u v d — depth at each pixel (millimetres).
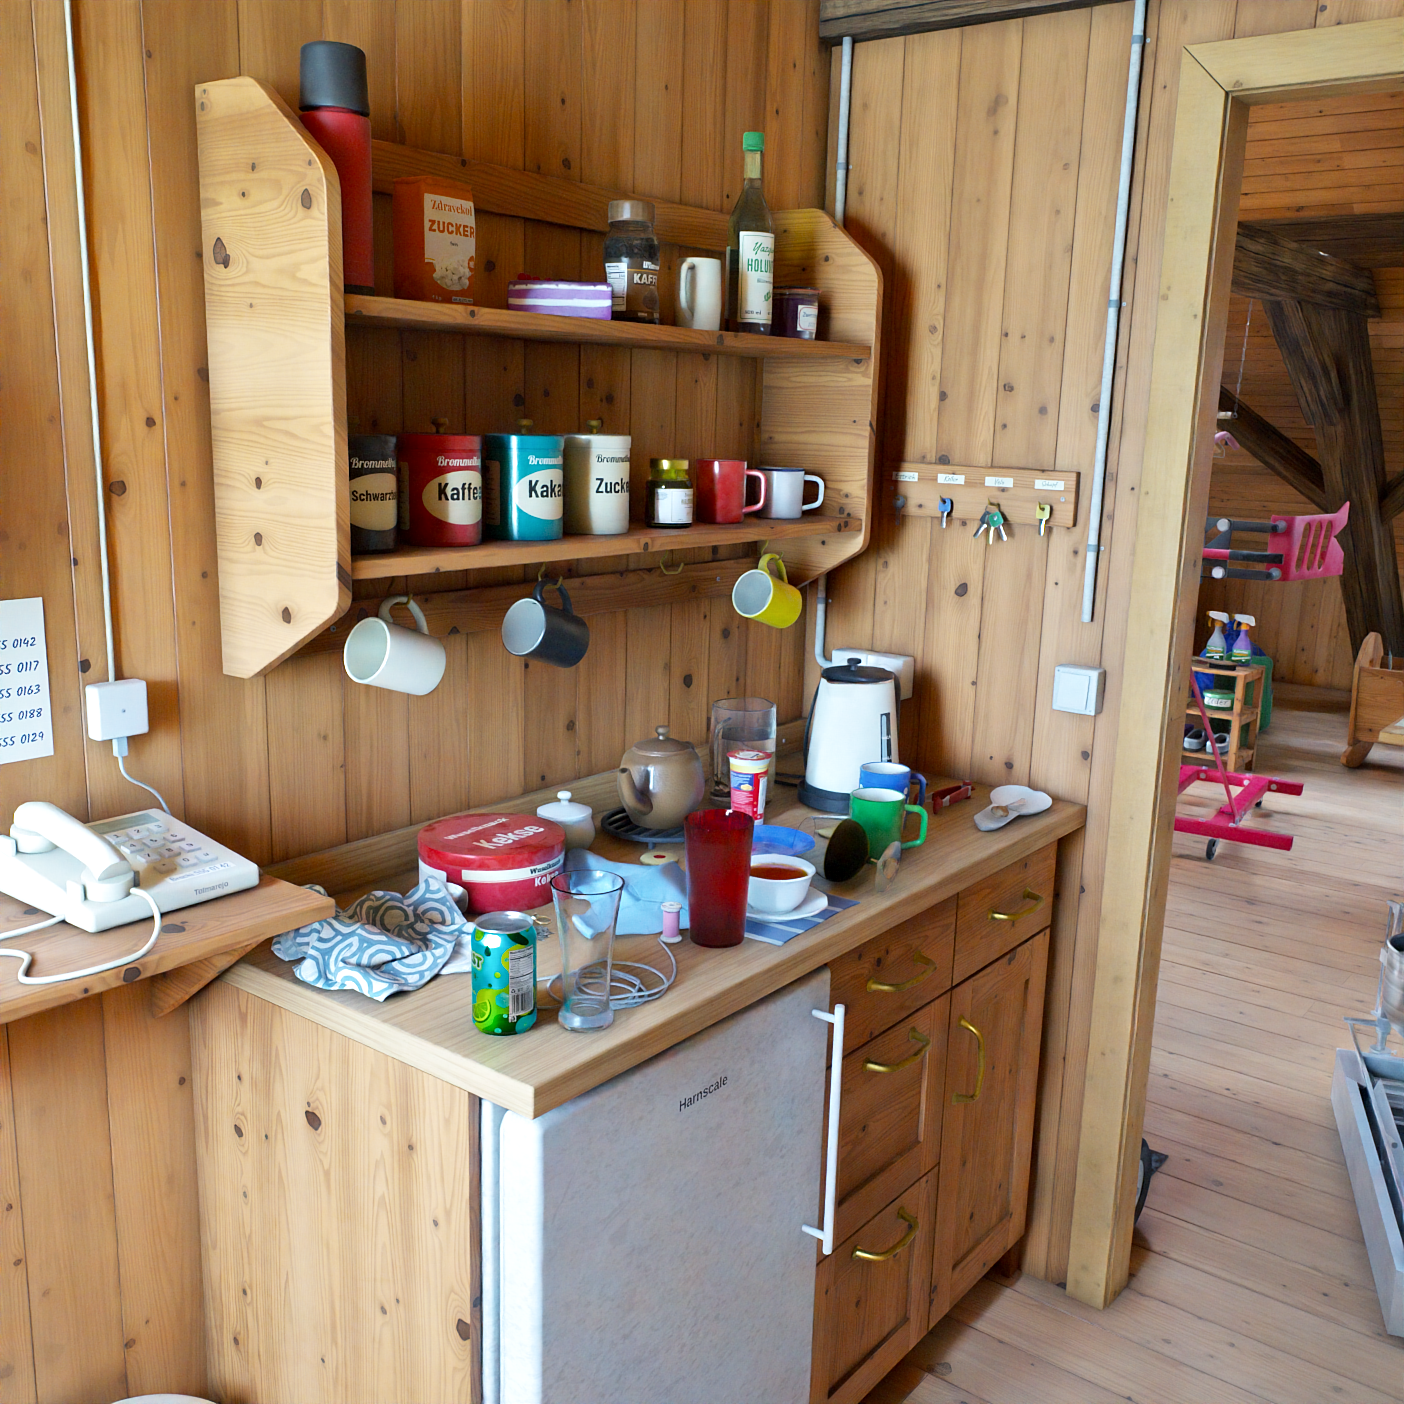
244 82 1466
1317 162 5326
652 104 2093
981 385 2354
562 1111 1398
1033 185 2247
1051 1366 2317
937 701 2497
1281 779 6169
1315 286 5184
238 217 1507
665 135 2126
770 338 2057
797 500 2277
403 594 1857
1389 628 7107
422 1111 1437
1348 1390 2283
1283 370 6597
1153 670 2231
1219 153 2056
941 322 2381
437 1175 1438
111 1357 1681
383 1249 1517
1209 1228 2726
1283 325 5372
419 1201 1464
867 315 2274
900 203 2394
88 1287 1642
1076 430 2265
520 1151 1381
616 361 2116
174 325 1542
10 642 1450
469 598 1933
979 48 2267
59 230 1427
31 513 1449
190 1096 1712
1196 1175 2915
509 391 1952
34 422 1437
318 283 1443
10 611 1445
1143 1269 2589
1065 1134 2473
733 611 2453
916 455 2448
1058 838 2274
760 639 2532
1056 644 2342
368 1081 1487
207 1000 1660
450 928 1659
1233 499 7853
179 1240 1732
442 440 1667
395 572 1566
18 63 1373
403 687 1681
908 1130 2081
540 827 1869
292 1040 1563
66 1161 1594
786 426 2402
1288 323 5352
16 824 1440
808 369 2358
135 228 1490
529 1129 1371
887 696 2258
